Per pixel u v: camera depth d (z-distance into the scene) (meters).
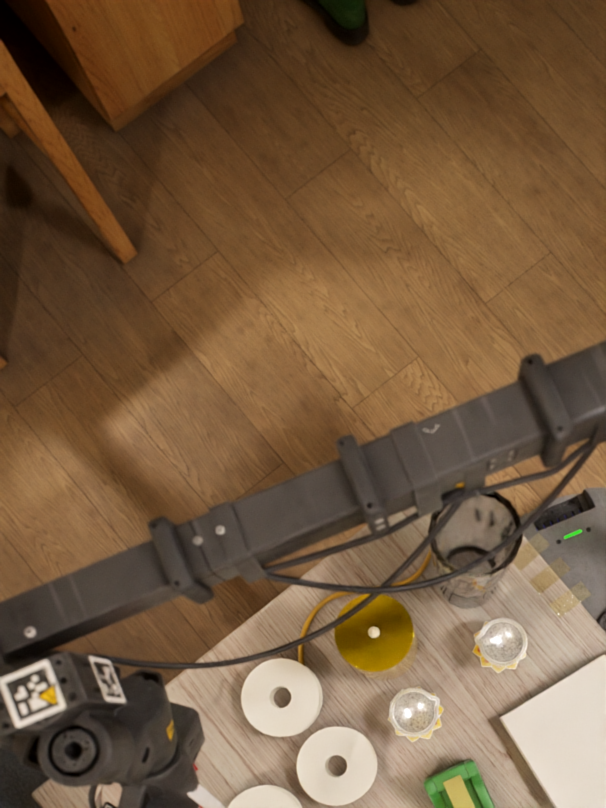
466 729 0.853
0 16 1.694
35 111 1.274
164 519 0.456
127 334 1.642
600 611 1.437
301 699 0.834
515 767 0.850
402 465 0.462
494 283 1.650
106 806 0.718
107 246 1.656
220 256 1.654
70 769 0.461
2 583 1.603
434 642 0.860
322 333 1.642
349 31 1.653
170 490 1.617
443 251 1.655
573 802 0.823
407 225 1.659
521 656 0.815
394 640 0.734
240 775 0.849
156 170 1.668
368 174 1.668
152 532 0.455
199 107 1.679
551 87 1.682
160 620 1.597
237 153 1.671
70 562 1.606
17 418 1.628
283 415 1.629
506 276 1.651
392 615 0.736
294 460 1.622
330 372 1.636
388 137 1.674
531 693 0.856
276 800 0.826
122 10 1.422
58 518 1.613
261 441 1.625
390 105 1.679
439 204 1.663
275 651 0.572
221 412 1.629
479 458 0.463
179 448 1.624
